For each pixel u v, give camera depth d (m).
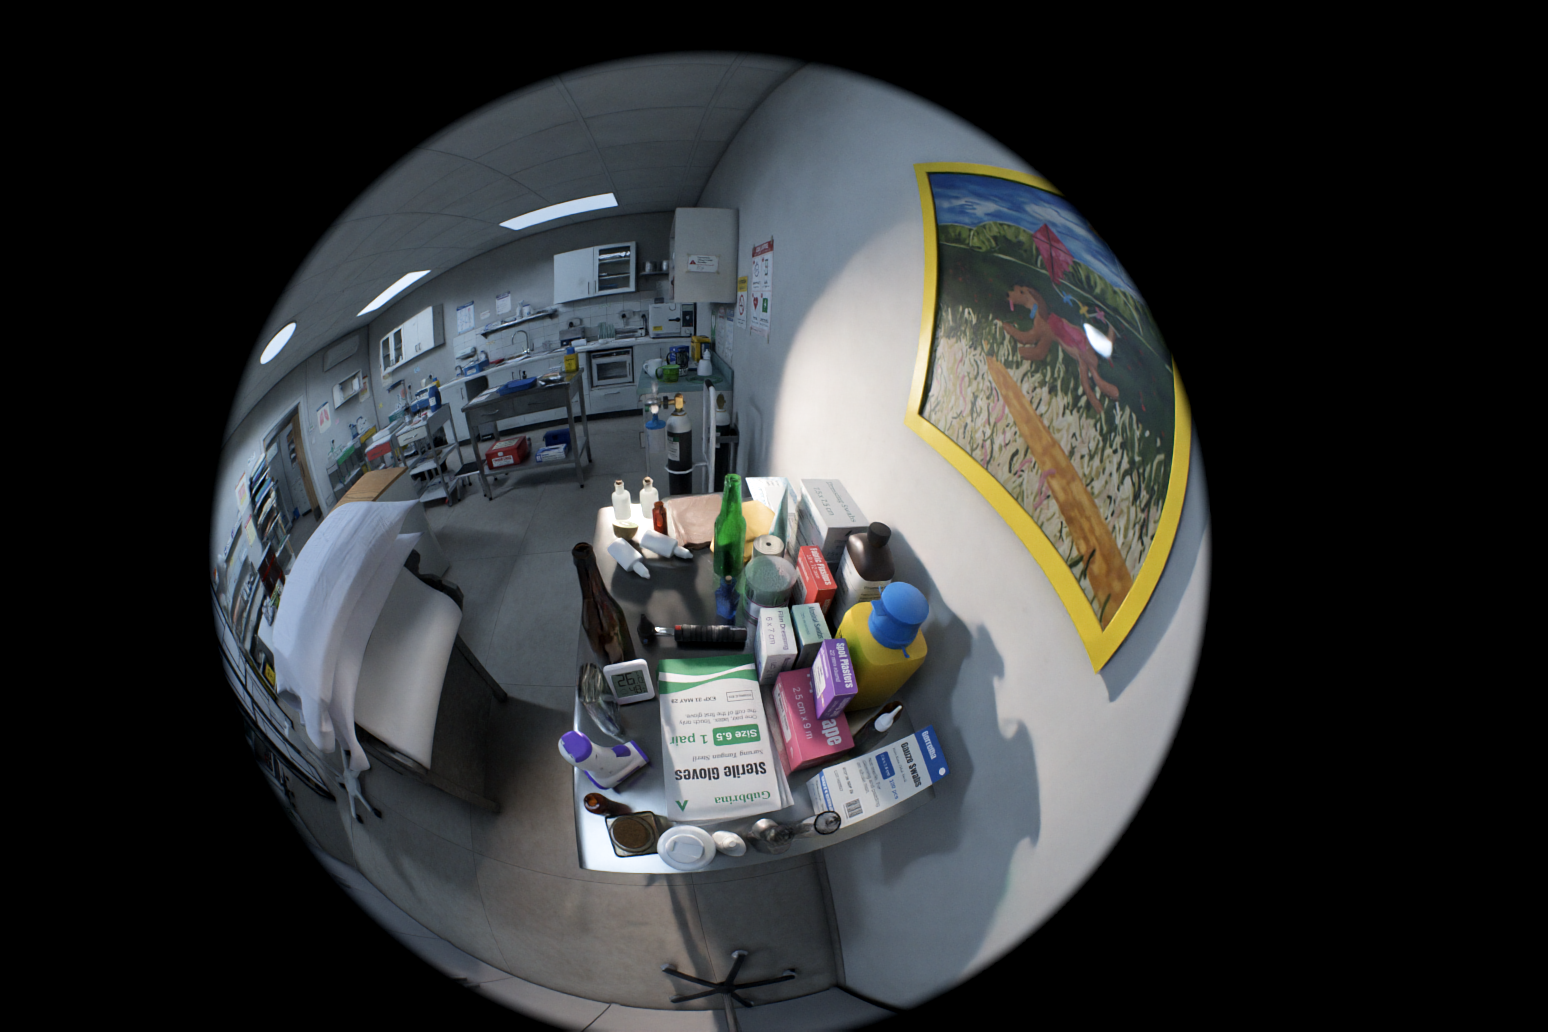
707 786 0.363
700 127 0.507
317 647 0.244
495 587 1.765
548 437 2.481
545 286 2.831
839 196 0.368
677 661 0.512
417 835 0.542
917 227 0.244
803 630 0.455
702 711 0.447
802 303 0.750
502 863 0.647
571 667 1.434
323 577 0.316
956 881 0.189
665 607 0.603
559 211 1.712
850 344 0.587
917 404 0.412
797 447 0.984
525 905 0.502
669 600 0.615
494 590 1.747
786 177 0.508
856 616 0.412
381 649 0.510
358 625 0.428
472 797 0.718
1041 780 0.153
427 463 2.185
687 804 0.343
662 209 2.323
